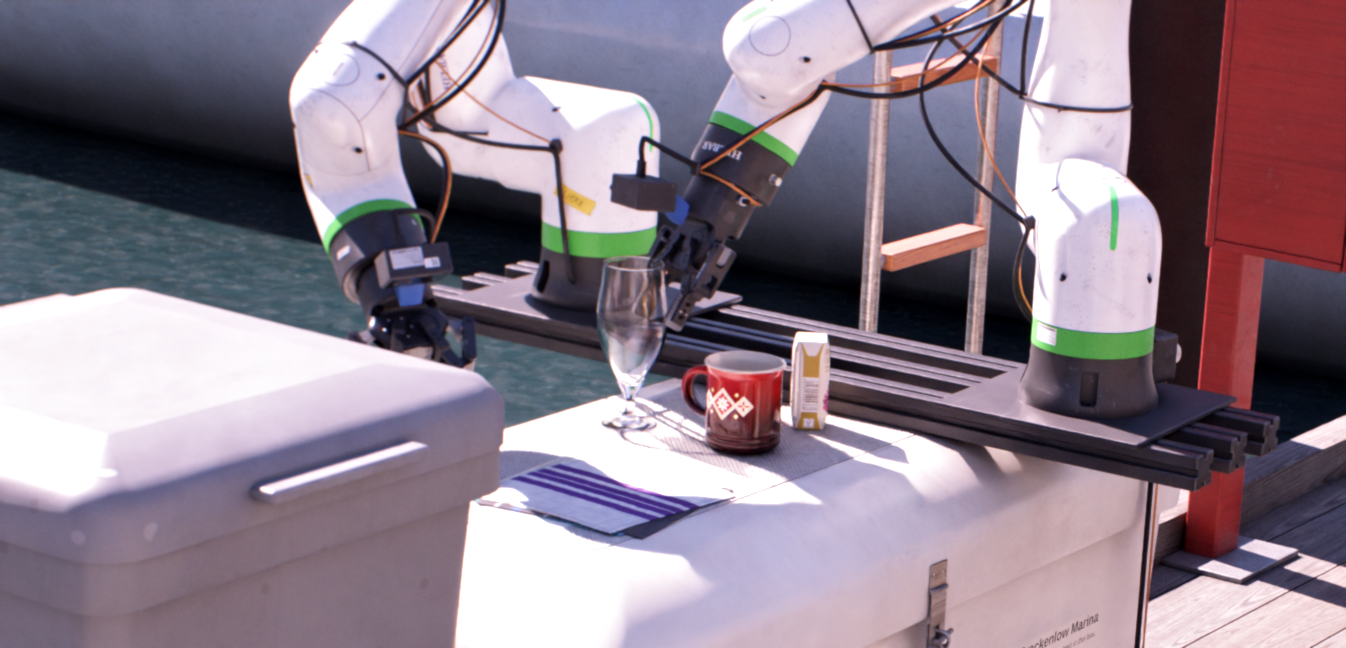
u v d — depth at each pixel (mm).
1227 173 4898
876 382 3666
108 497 2438
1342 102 4772
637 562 3153
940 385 3700
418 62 3404
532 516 3243
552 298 3856
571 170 3807
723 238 3531
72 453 2489
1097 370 3556
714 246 3500
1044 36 3670
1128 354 3563
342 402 2675
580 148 3797
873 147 4414
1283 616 5012
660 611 3114
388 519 2698
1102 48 3646
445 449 2731
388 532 2731
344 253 3401
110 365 2703
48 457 2483
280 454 2575
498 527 3205
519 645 3047
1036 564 3661
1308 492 5650
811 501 3382
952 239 4602
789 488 3402
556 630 3047
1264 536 5392
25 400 2591
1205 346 5141
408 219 3428
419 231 3434
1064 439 3541
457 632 3079
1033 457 3682
